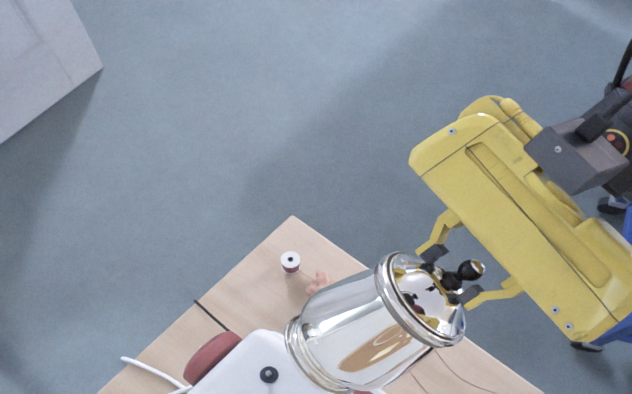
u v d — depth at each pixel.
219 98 2.003
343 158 1.930
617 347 1.728
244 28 2.101
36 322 1.741
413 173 1.913
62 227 1.842
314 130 1.964
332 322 0.565
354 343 0.556
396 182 1.902
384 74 2.040
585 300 0.495
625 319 1.465
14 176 1.900
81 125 1.964
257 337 0.710
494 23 2.116
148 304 1.762
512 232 0.520
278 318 1.005
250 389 0.688
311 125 1.970
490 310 1.763
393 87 2.023
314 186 1.895
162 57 2.057
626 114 0.442
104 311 1.754
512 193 0.524
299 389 0.689
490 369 0.979
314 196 1.884
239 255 1.815
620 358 1.718
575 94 2.018
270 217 1.858
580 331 0.495
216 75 2.034
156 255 1.814
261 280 1.027
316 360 0.574
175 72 2.037
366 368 0.562
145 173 1.907
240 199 1.878
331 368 0.568
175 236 1.835
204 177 1.903
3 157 1.922
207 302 1.013
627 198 0.476
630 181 0.448
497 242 0.524
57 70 1.892
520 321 1.752
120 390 0.963
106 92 2.008
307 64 2.052
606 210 1.851
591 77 2.042
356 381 0.570
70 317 1.747
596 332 0.490
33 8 1.670
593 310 0.492
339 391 0.606
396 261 0.569
